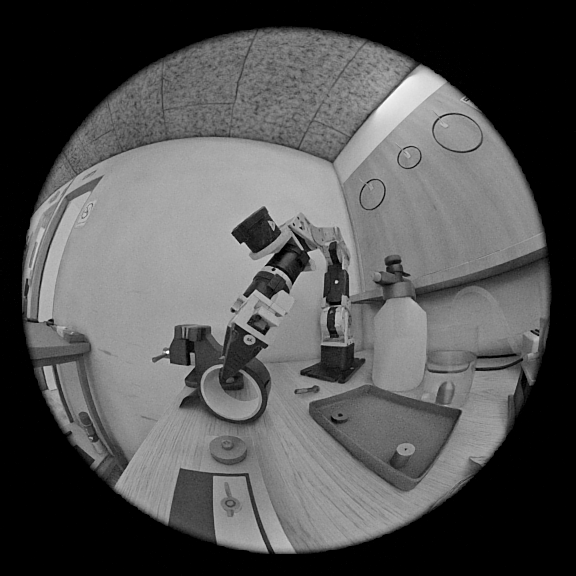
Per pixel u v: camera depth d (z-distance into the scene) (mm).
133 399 276
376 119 387
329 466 68
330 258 469
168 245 458
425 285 277
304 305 590
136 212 412
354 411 160
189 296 459
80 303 231
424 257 368
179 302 443
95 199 276
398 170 399
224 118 498
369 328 630
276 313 160
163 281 433
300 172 765
